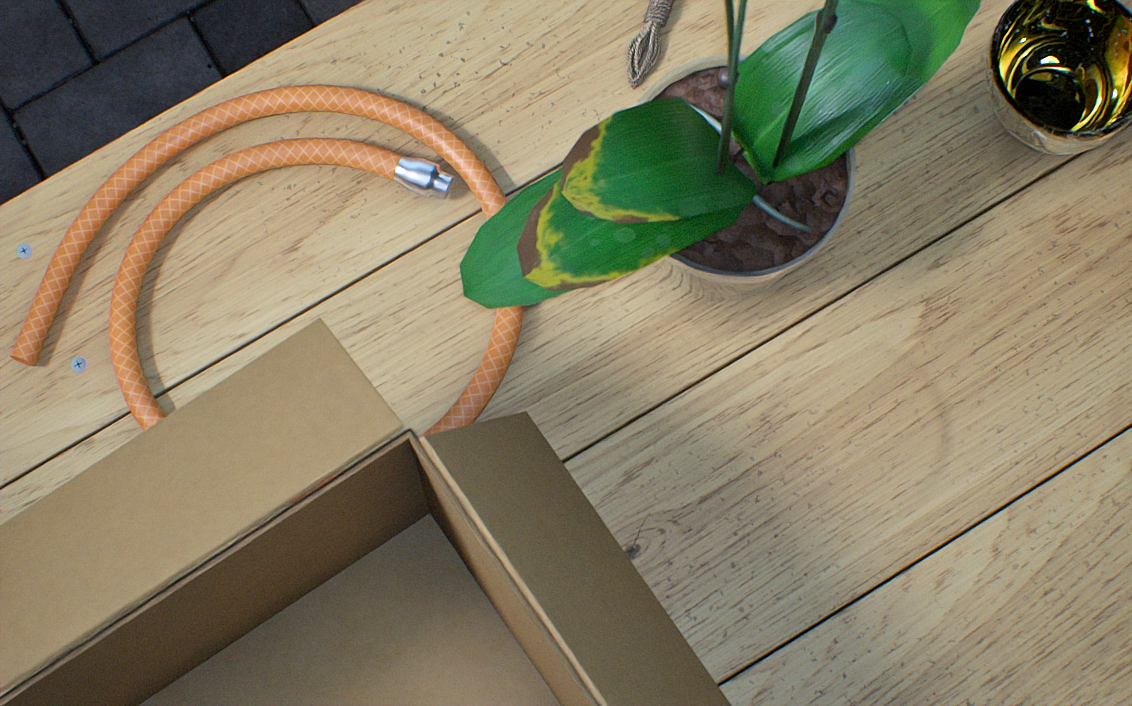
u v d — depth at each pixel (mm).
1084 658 1135
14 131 2167
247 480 982
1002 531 1153
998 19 1228
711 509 1155
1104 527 1153
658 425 1166
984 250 1193
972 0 1083
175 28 2194
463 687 1126
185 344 1176
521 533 987
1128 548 1151
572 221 1029
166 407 1167
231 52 2188
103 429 1165
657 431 1165
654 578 1145
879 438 1165
